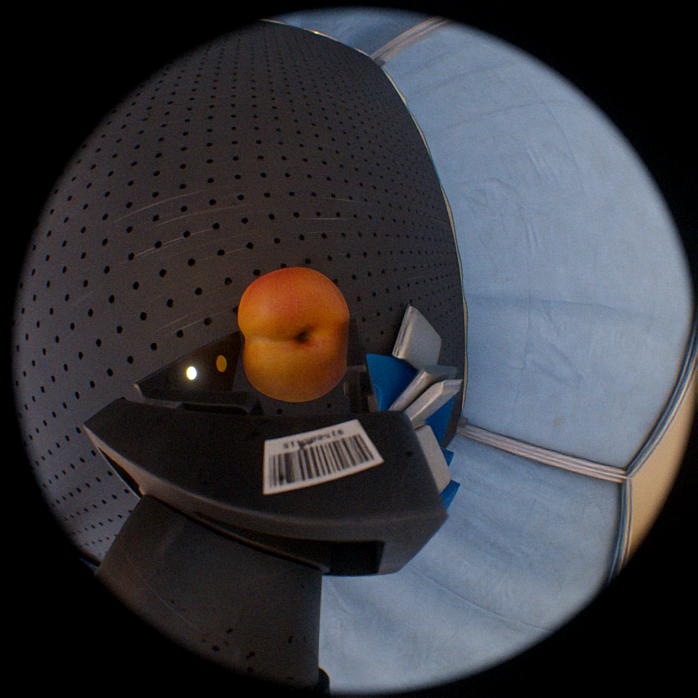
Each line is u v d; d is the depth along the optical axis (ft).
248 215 0.384
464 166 0.795
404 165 0.739
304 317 0.305
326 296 0.322
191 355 0.223
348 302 0.648
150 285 0.260
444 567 0.651
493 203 0.848
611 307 0.428
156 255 0.253
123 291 0.209
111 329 0.198
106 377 0.192
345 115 0.445
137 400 0.259
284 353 0.310
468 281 1.268
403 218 0.778
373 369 0.751
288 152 0.384
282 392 0.328
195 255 0.323
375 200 0.652
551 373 0.955
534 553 0.396
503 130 0.407
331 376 0.357
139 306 0.249
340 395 0.684
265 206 0.405
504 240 0.911
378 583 0.655
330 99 0.366
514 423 1.315
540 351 0.990
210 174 0.271
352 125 0.485
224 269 0.382
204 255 0.339
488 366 1.438
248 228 0.395
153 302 0.274
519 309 1.058
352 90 0.395
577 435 0.773
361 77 0.371
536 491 0.825
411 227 0.824
